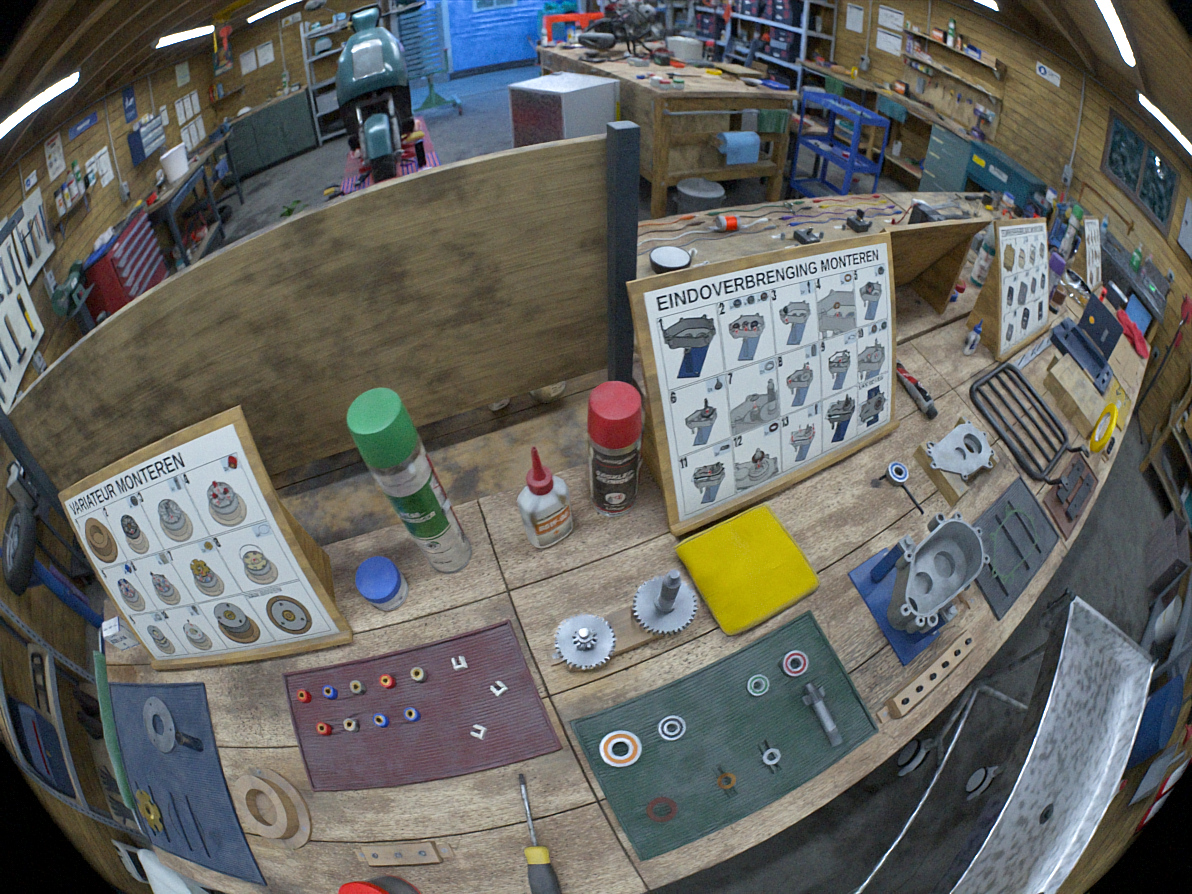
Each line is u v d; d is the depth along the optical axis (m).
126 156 1.983
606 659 0.531
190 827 0.241
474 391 0.726
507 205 0.546
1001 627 0.504
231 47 3.385
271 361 0.540
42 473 0.359
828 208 1.327
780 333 0.628
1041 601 1.243
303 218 0.444
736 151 2.627
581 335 0.734
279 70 4.060
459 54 6.323
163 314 0.411
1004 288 0.831
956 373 0.866
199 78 3.184
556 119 2.455
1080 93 1.405
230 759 0.378
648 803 0.419
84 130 1.196
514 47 6.580
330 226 0.467
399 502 0.491
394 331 0.599
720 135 2.601
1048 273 0.938
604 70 2.779
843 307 0.655
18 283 0.775
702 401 0.616
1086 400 0.746
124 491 0.380
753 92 2.479
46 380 0.312
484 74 6.697
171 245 3.059
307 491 0.737
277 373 0.555
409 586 0.610
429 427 0.831
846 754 0.429
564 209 0.579
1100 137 1.435
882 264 0.663
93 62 0.663
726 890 0.784
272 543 0.479
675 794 0.426
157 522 0.410
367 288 0.541
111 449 0.459
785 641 0.551
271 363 0.541
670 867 0.356
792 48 3.913
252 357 0.521
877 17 2.985
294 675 0.498
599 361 0.786
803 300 0.627
